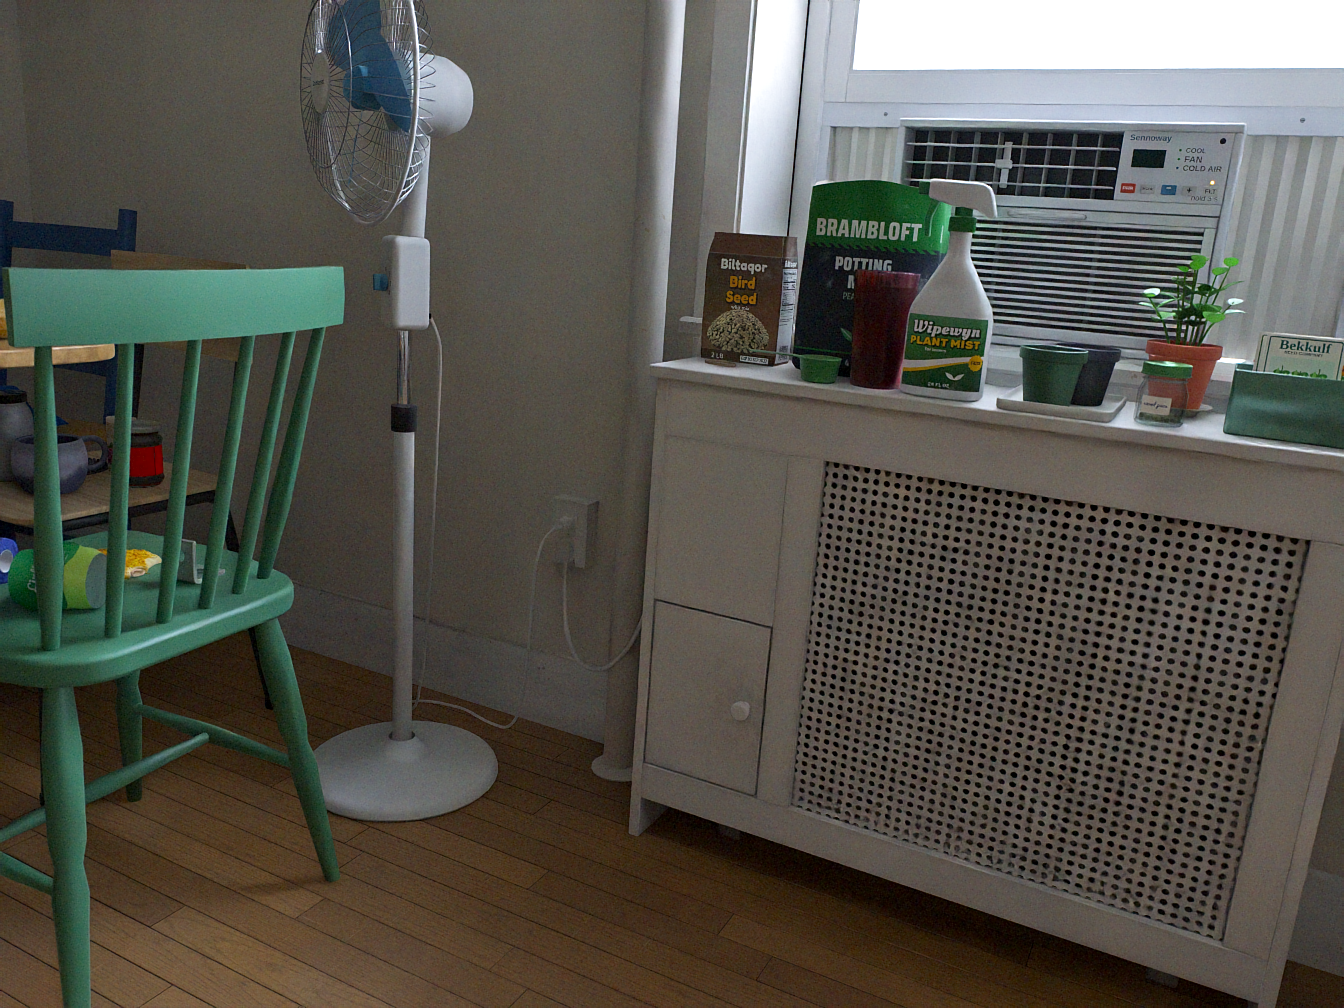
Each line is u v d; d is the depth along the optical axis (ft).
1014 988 4.687
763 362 5.264
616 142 5.863
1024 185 5.233
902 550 5.024
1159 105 5.243
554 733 6.721
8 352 4.192
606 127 5.875
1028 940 5.017
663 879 5.297
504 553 6.748
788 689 5.071
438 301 6.625
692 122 5.637
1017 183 5.180
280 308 4.054
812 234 5.005
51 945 4.551
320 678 7.275
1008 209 5.215
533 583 6.139
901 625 5.310
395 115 4.702
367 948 4.663
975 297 4.430
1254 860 4.246
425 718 6.804
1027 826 4.692
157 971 4.441
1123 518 4.275
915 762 4.882
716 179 5.589
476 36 6.151
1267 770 4.163
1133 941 4.529
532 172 6.145
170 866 5.138
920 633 4.757
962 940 4.985
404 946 4.691
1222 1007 4.656
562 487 6.450
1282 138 5.067
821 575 4.935
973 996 4.618
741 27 5.389
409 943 4.713
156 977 4.407
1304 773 4.104
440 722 6.764
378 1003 4.346
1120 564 4.313
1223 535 4.119
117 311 3.480
